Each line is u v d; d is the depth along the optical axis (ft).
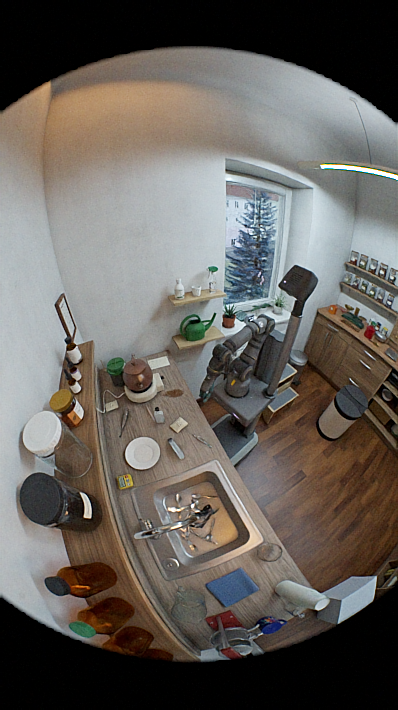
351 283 6.227
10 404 0.969
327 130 1.659
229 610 0.699
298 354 6.998
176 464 2.652
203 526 2.123
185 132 1.909
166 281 3.906
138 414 3.407
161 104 1.251
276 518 3.586
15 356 1.199
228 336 5.489
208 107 1.472
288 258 5.707
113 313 3.838
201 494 2.654
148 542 1.655
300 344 7.867
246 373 2.969
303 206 4.133
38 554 0.398
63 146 1.299
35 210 1.584
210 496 2.599
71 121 0.918
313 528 3.036
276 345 3.006
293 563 1.183
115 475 2.460
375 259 4.623
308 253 4.902
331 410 4.959
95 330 3.876
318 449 5.053
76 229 2.520
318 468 4.528
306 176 3.127
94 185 2.142
